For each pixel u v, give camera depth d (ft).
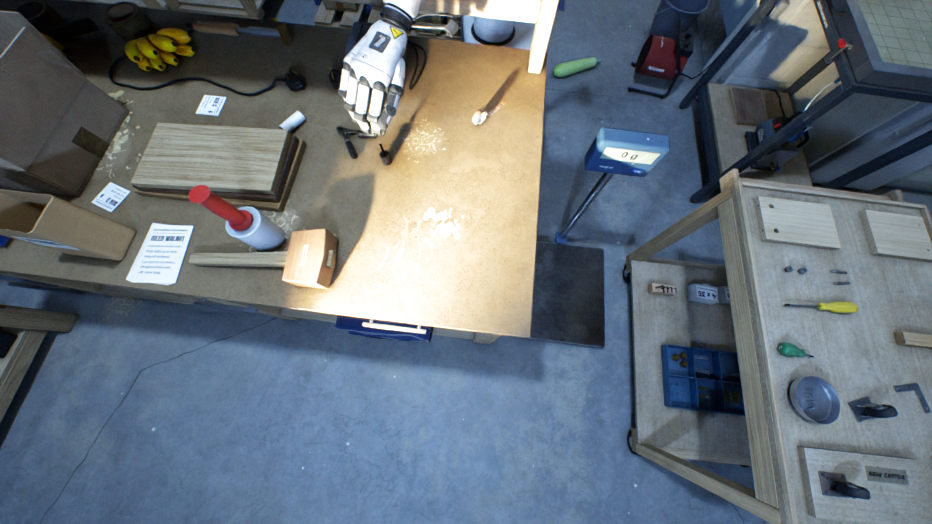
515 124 2.955
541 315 5.098
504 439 4.754
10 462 4.439
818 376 2.576
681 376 4.420
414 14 2.113
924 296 2.827
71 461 4.473
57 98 2.350
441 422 4.800
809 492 2.274
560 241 5.586
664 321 4.809
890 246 2.910
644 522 4.474
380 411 4.820
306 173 2.721
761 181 3.299
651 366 4.595
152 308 5.188
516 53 3.240
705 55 7.261
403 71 2.159
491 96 3.051
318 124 2.885
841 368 2.602
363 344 5.120
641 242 5.845
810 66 5.903
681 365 4.589
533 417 4.862
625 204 6.086
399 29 2.100
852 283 2.844
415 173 2.755
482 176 2.766
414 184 2.720
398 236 2.565
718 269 5.167
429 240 2.562
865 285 2.842
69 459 4.479
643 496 4.575
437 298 2.416
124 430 4.621
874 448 2.417
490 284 2.464
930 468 2.383
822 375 2.580
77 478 4.411
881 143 5.080
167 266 2.418
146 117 2.853
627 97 6.931
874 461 2.335
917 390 2.558
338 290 2.411
